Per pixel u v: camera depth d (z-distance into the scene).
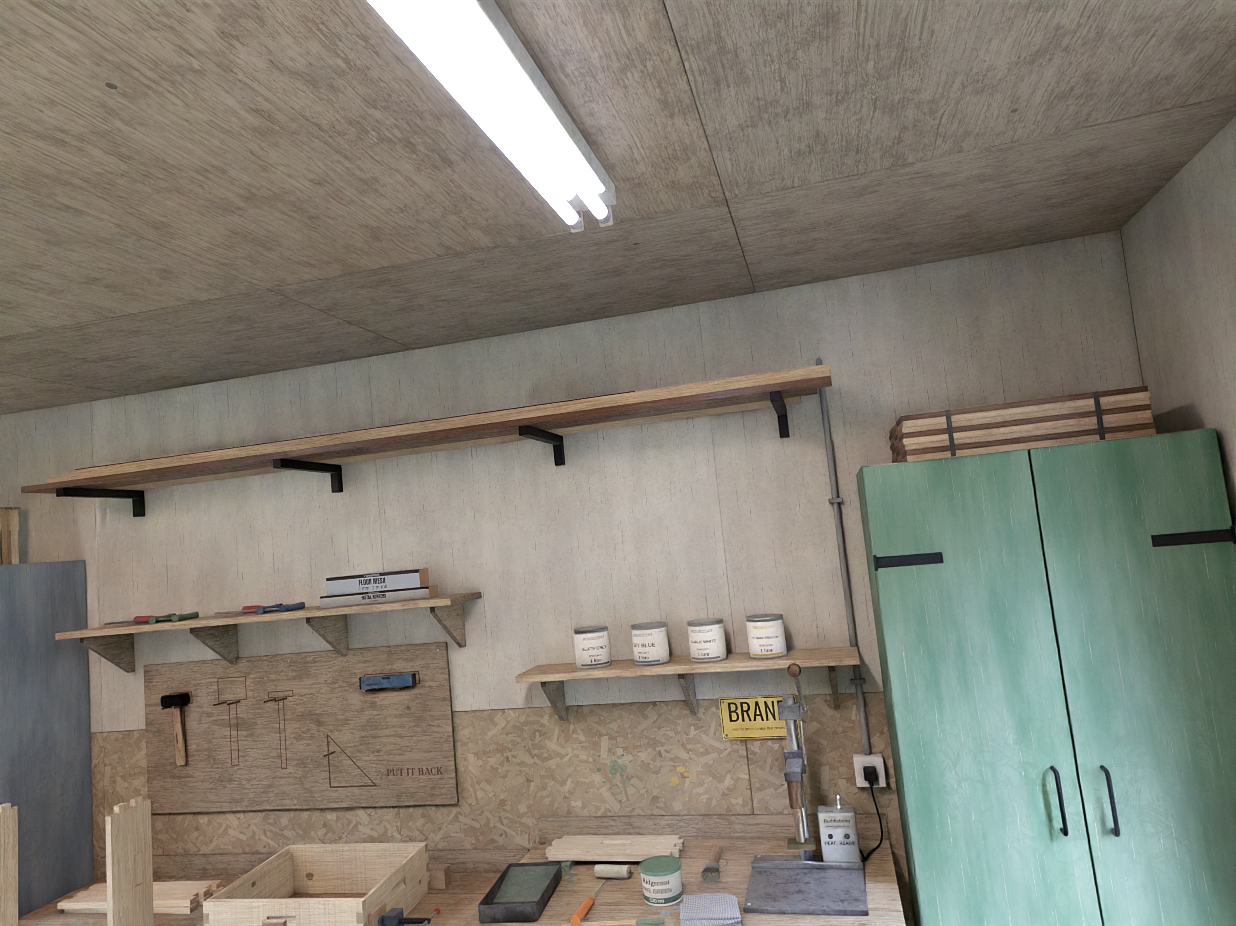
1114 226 2.358
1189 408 2.091
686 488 2.665
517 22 1.181
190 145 1.433
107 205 1.629
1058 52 1.413
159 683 3.098
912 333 2.519
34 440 3.335
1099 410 2.015
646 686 2.659
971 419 2.082
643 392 2.442
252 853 2.965
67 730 3.090
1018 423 2.056
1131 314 2.375
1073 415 2.029
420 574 2.708
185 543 3.132
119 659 3.087
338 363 3.015
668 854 2.373
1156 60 1.477
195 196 1.621
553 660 2.743
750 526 2.606
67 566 3.160
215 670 3.042
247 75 1.249
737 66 1.346
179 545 3.138
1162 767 1.905
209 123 1.370
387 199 1.707
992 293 2.469
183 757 3.030
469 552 2.842
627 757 2.661
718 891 2.193
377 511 2.940
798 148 1.659
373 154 1.517
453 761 2.789
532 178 1.483
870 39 1.312
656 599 2.668
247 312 2.354
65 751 3.074
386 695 2.866
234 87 1.277
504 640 2.790
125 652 3.115
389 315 2.505
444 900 2.554
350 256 2.001
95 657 3.200
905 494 2.075
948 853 2.003
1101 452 1.972
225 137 1.416
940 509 2.052
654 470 2.695
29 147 1.401
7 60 1.175
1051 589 1.981
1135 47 1.426
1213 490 1.912
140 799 2.561
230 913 2.352
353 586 2.772
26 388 2.987
